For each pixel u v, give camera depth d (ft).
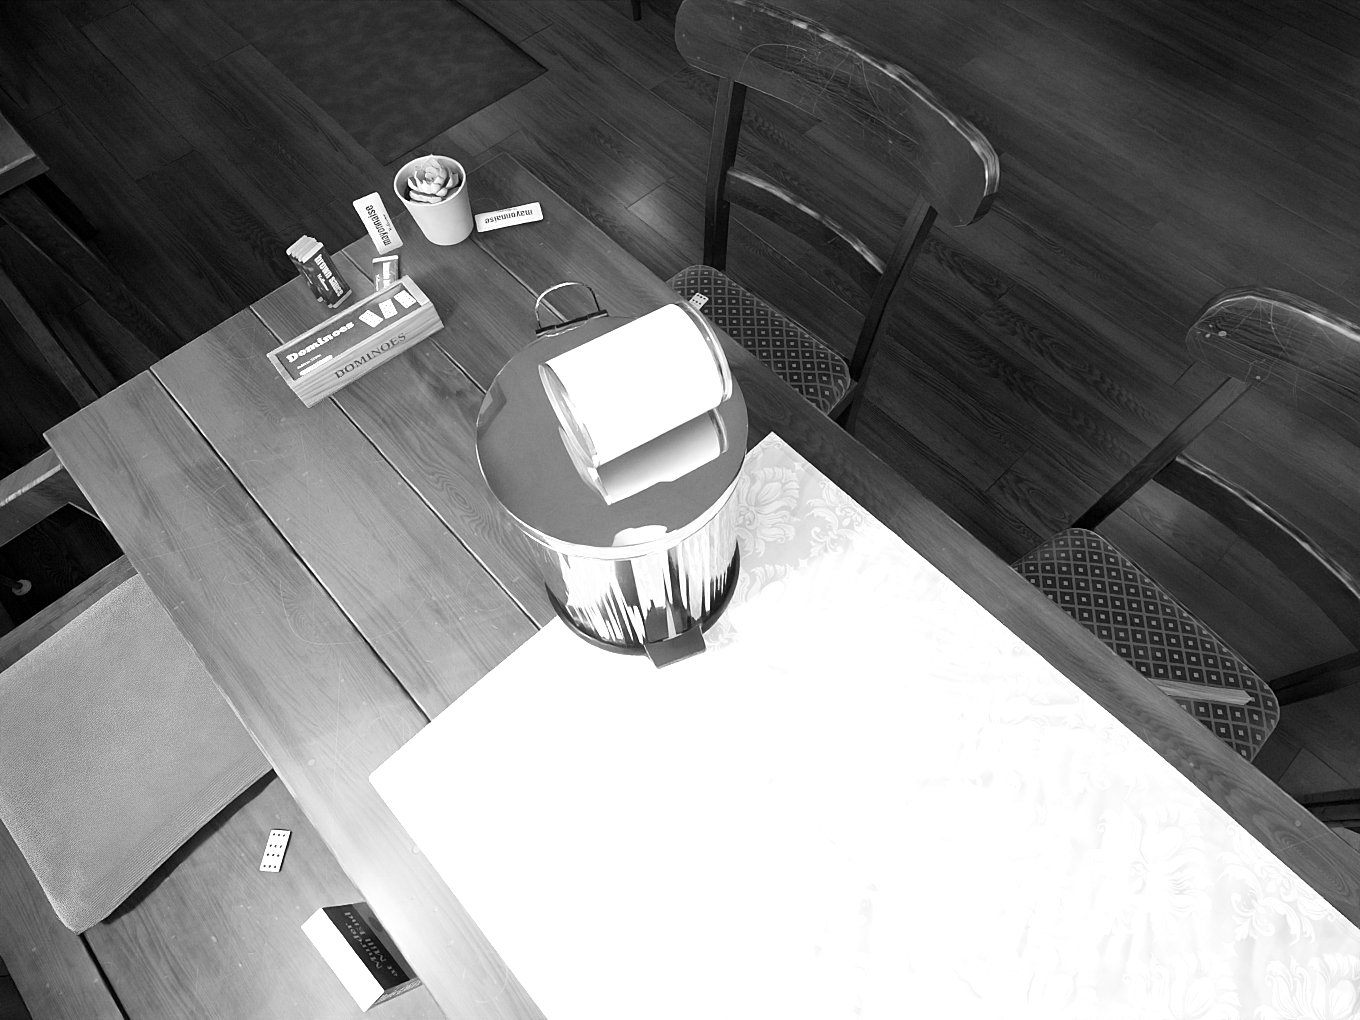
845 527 2.775
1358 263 6.481
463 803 2.382
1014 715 2.488
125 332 6.229
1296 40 7.725
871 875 2.288
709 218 4.236
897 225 6.687
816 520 2.787
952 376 6.010
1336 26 7.816
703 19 3.412
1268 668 5.020
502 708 2.505
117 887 2.942
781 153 7.072
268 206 6.816
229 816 3.257
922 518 2.792
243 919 3.092
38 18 7.965
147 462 2.906
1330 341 2.575
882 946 2.212
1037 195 6.832
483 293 3.247
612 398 1.609
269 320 3.191
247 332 3.165
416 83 7.493
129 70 7.609
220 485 2.862
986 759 2.430
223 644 2.603
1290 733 4.844
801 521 2.786
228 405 3.013
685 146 7.116
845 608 2.645
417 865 2.310
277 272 6.491
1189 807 2.367
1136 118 7.250
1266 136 7.139
